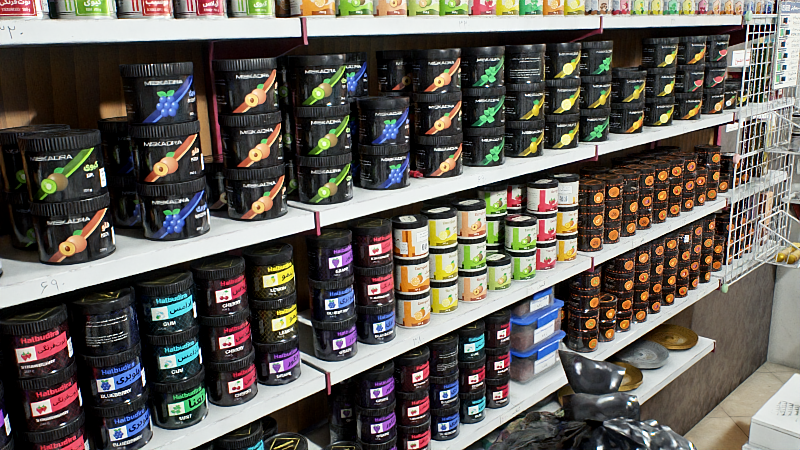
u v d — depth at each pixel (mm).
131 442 1002
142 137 969
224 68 1045
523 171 1536
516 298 1595
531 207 1683
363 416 1380
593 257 1804
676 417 3163
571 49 1626
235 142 1072
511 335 1755
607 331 1980
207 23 965
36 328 887
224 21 982
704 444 3187
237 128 1065
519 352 1737
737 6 2298
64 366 925
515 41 1842
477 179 1429
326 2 1120
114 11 901
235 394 1120
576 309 1907
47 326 895
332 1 1132
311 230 1166
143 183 991
